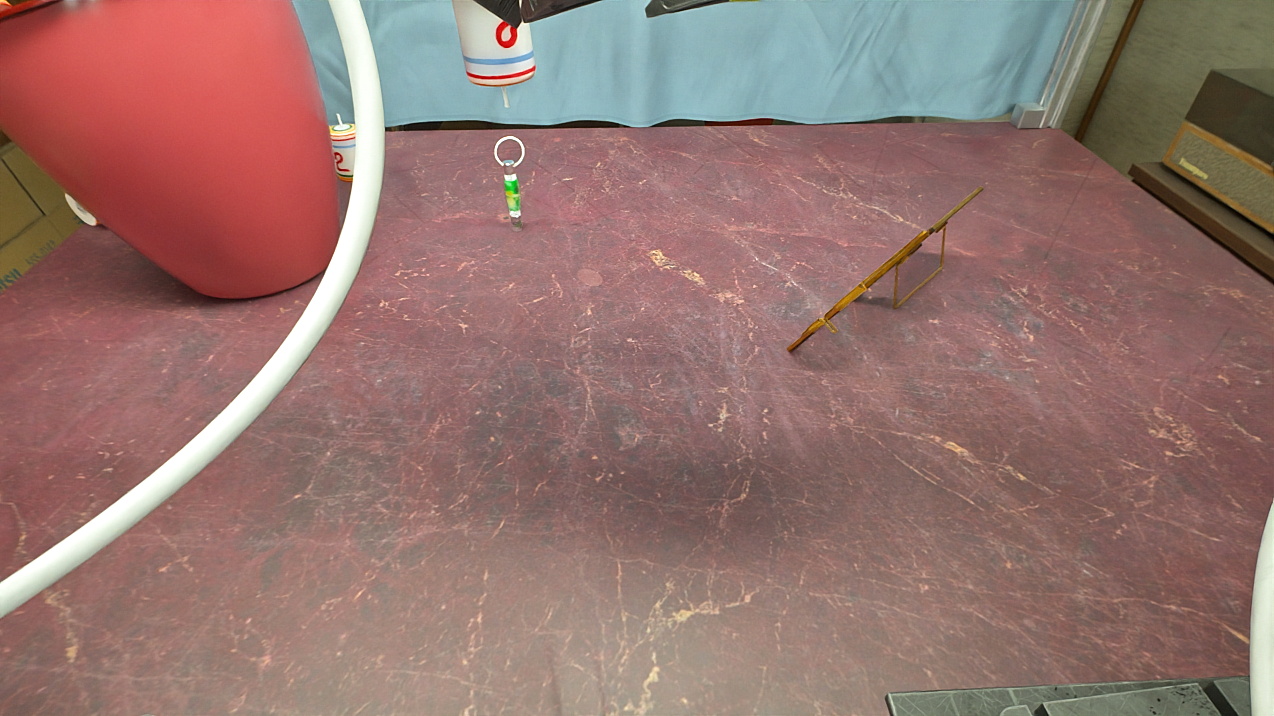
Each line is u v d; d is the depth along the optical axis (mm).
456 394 513
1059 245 684
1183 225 717
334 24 834
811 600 382
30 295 613
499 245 682
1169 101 1690
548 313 593
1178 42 1658
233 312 594
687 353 551
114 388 518
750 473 454
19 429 484
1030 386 521
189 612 376
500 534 416
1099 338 567
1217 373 533
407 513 428
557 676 349
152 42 450
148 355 548
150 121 471
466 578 393
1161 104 1715
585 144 880
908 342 563
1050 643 363
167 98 469
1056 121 916
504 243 686
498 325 580
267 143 528
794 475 453
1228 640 365
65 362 541
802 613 376
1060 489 444
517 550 407
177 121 479
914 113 956
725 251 674
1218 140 1055
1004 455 467
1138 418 495
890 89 929
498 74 366
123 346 557
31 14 419
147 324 580
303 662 355
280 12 525
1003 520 425
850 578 393
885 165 831
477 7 345
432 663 354
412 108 925
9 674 350
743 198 763
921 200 760
